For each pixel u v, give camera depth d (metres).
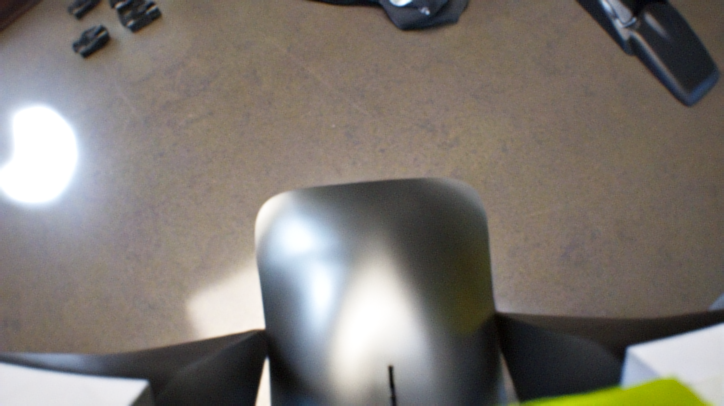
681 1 0.452
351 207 0.105
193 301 0.350
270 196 0.377
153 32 0.446
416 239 0.100
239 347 0.086
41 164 0.398
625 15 0.408
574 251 0.353
